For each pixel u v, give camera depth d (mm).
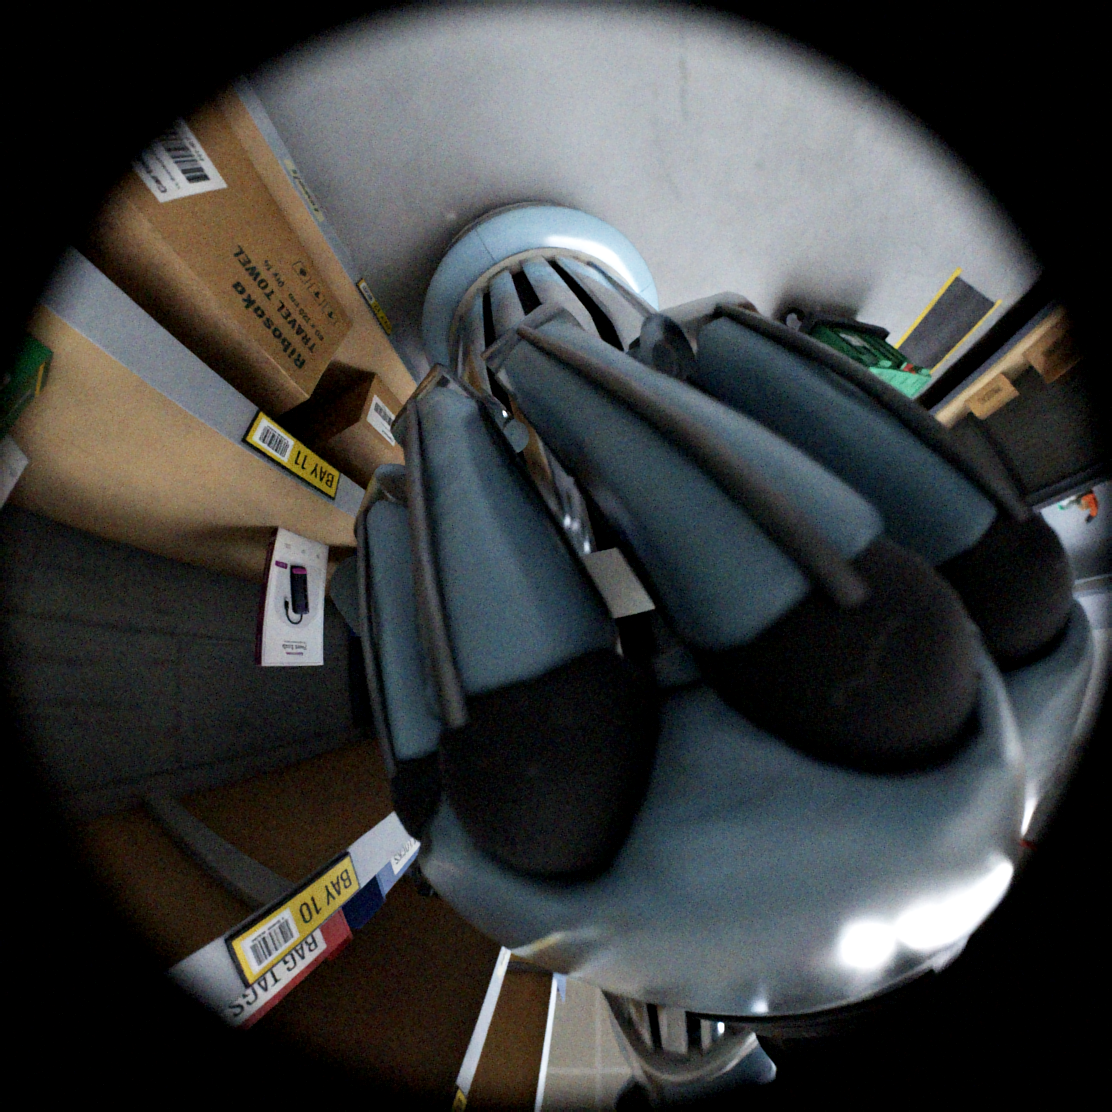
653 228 325
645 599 106
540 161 206
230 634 307
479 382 187
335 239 203
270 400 224
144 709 129
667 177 225
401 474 54
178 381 77
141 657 147
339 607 52
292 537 264
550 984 226
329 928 74
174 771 133
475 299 256
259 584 392
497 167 208
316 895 77
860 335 366
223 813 133
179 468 118
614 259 264
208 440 115
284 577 244
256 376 188
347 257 238
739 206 251
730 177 201
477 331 215
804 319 405
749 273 392
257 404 219
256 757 265
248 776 234
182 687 195
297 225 150
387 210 231
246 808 160
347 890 99
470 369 201
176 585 224
